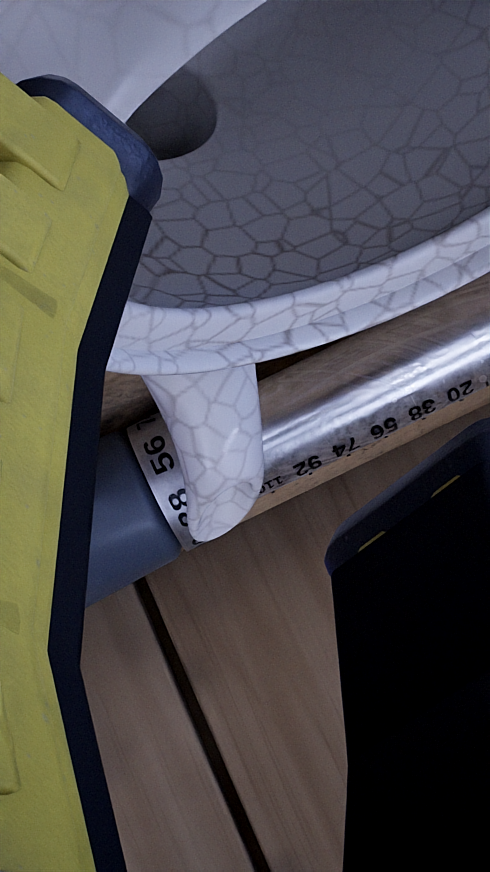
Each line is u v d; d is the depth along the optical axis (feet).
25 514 0.375
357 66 0.922
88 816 0.348
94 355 0.431
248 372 0.951
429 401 1.485
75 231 0.444
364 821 0.495
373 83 0.914
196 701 1.917
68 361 0.417
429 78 0.902
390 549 0.546
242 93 0.926
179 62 0.567
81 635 0.376
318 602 1.889
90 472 0.406
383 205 0.871
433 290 0.835
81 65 0.575
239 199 0.886
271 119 0.917
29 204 0.433
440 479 0.545
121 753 1.884
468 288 1.488
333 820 1.827
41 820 0.332
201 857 1.841
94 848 0.345
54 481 0.391
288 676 1.874
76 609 0.378
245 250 0.861
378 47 0.922
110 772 1.881
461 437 0.546
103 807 0.352
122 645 1.914
